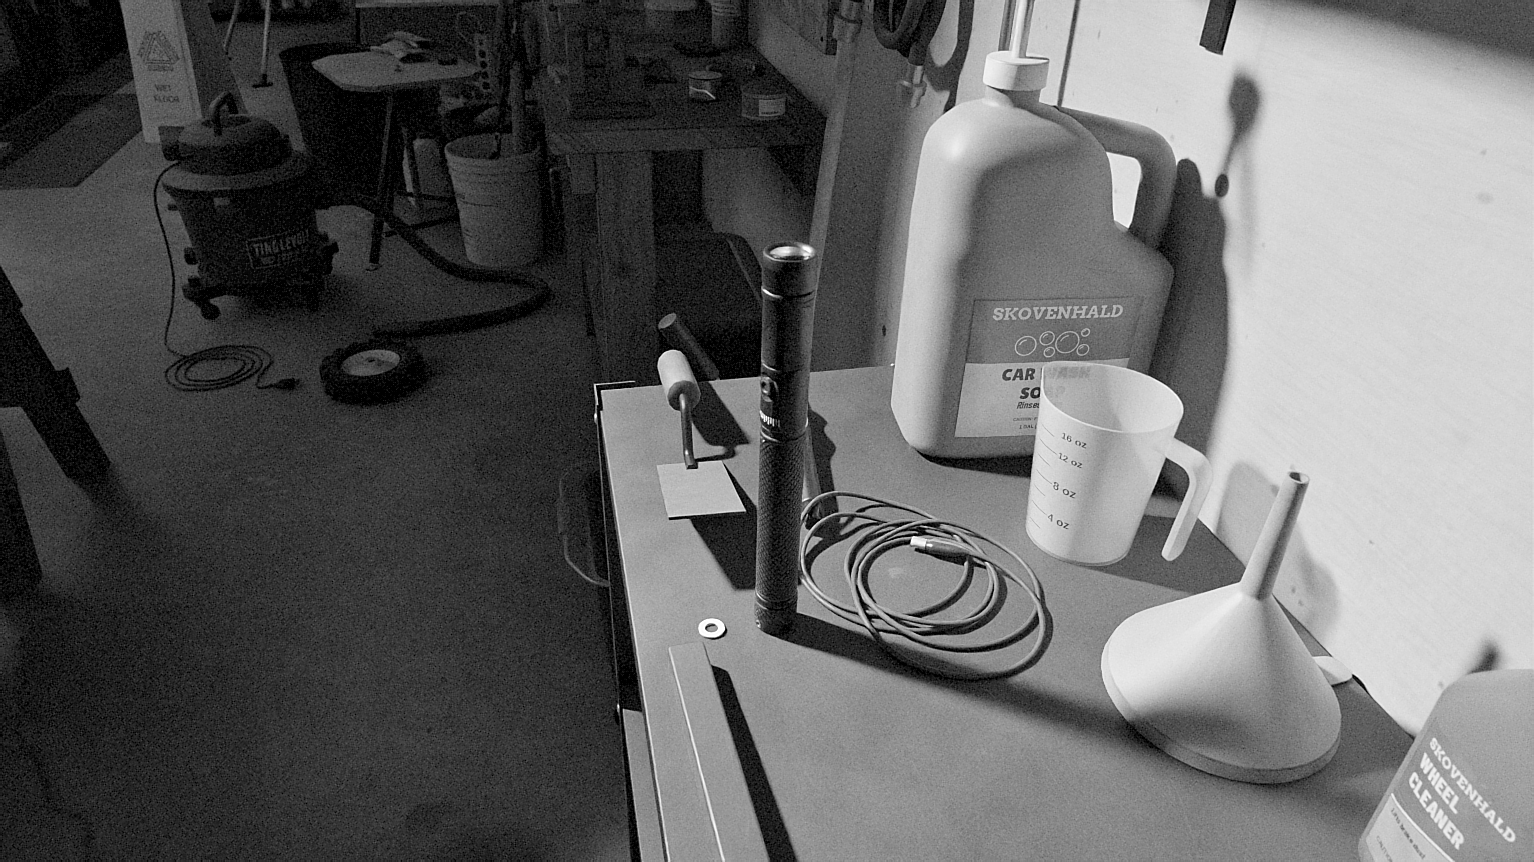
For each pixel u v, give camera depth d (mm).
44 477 2196
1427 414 523
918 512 705
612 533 931
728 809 466
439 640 1799
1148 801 503
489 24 3864
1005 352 707
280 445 2329
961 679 571
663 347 1788
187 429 2378
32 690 1674
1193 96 685
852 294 1516
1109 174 661
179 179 2685
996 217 654
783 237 1930
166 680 1701
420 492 2184
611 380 1708
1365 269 554
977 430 742
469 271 3119
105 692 1675
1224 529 696
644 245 1591
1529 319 463
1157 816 496
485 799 1514
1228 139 654
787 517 551
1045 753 528
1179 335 725
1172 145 713
